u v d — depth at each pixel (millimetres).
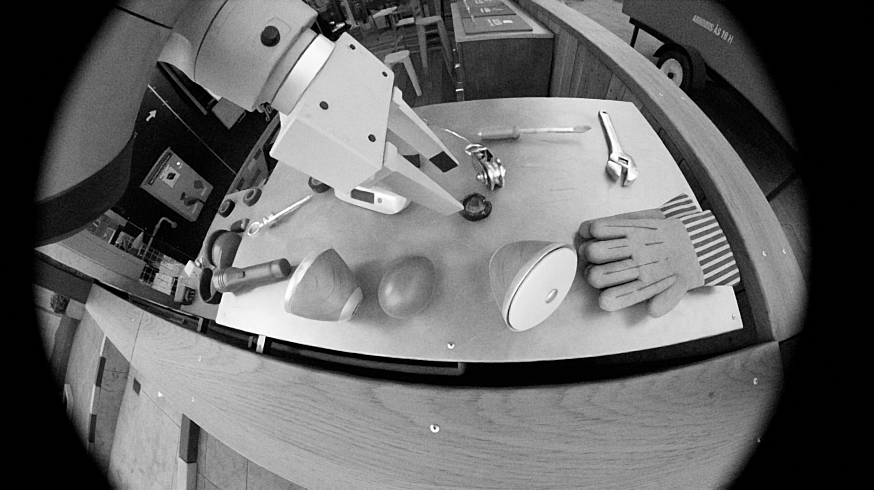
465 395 215
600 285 226
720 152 252
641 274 211
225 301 367
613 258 230
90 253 575
